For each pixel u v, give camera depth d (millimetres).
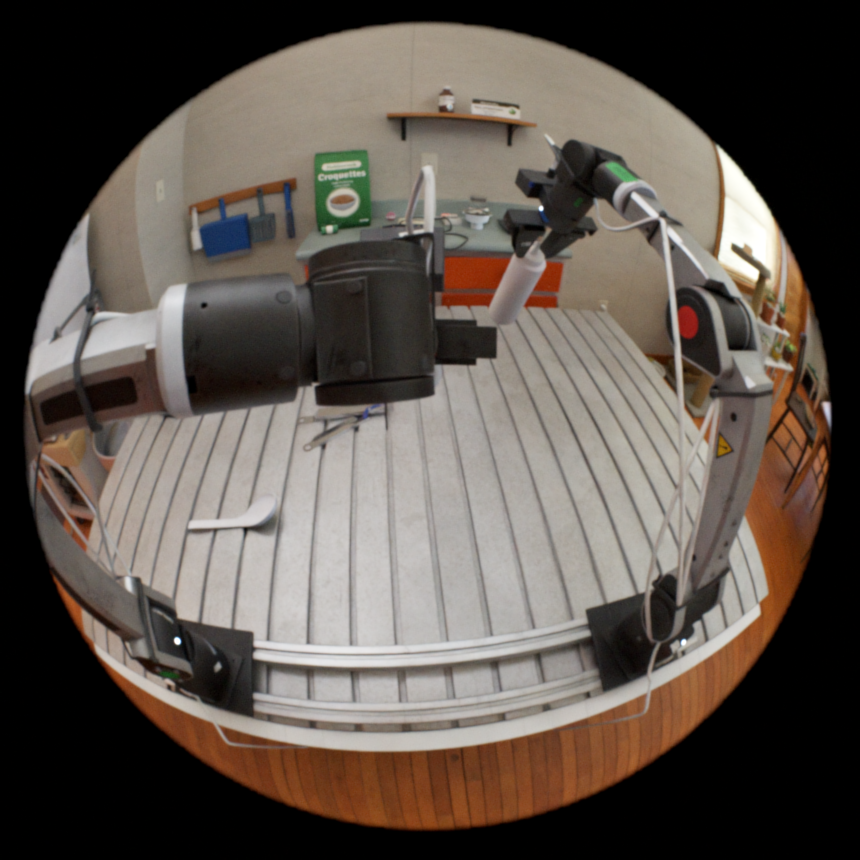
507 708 344
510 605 476
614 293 1858
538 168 1379
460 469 667
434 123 1215
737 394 207
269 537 543
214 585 472
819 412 2038
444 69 990
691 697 755
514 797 607
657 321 1989
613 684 343
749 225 1404
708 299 214
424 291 165
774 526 1251
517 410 761
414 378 172
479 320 1023
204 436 694
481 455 674
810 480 1415
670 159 1221
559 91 1045
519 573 524
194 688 270
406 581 504
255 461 653
